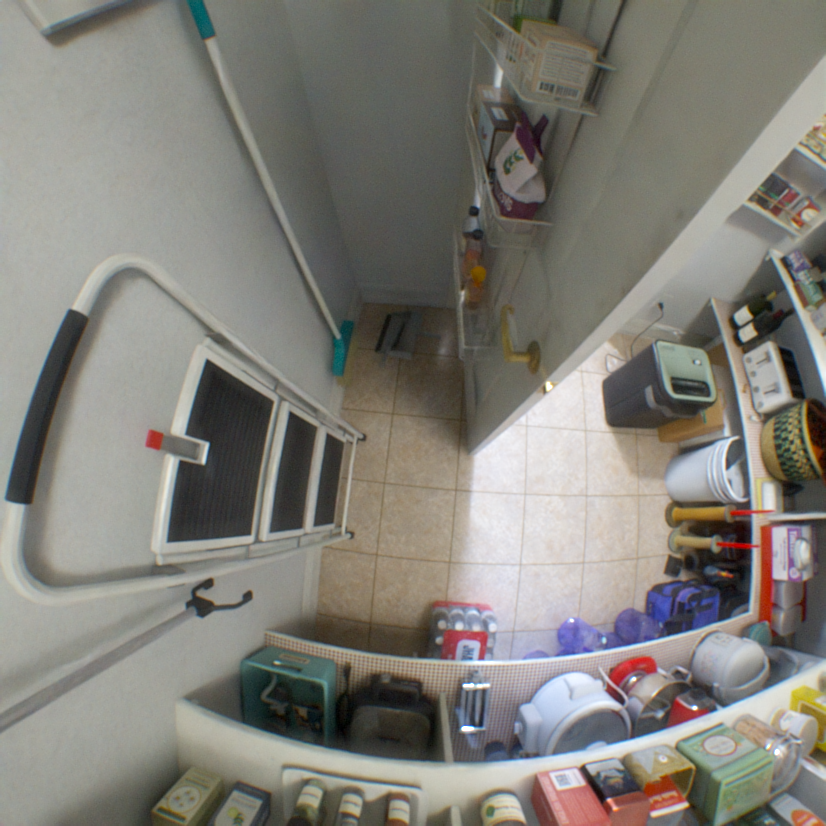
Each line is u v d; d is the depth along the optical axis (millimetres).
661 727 424
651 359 1101
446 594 1210
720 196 139
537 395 576
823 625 529
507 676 694
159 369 395
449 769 317
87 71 135
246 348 557
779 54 58
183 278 417
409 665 708
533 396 582
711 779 201
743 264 915
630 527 1293
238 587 622
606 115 235
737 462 1014
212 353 464
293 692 655
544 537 1289
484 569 1245
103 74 153
